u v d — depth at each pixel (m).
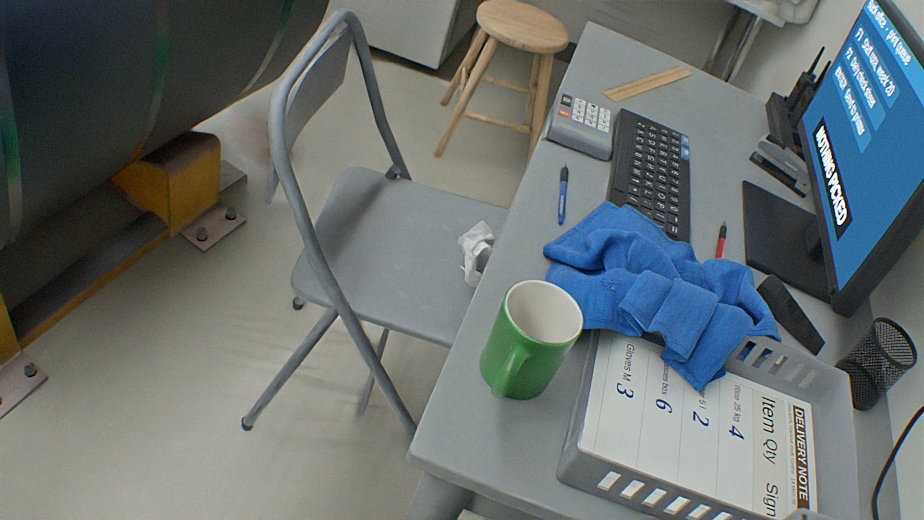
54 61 0.918
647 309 0.742
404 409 1.206
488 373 0.687
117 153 1.246
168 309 1.536
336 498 1.335
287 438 1.400
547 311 0.701
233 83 1.458
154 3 1.054
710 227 0.998
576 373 0.738
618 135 1.082
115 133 1.171
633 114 1.146
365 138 2.174
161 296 1.556
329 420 1.458
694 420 0.725
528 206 0.916
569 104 1.108
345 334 1.629
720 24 2.592
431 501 0.714
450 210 1.318
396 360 1.616
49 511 1.122
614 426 0.694
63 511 1.133
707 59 2.621
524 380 0.665
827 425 0.749
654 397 0.734
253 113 2.125
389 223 1.251
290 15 1.439
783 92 1.830
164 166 1.541
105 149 1.182
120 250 1.568
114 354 1.411
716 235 0.988
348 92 2.333
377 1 2.387
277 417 1.427
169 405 1.370
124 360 1.409
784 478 0.696
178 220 1.673
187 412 1.372
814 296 0.949
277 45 1.485
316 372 1.534
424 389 1.579
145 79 1.141
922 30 1.053
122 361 1.406
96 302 1.488
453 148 2.254
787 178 1.167
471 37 2.853
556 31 2.043
